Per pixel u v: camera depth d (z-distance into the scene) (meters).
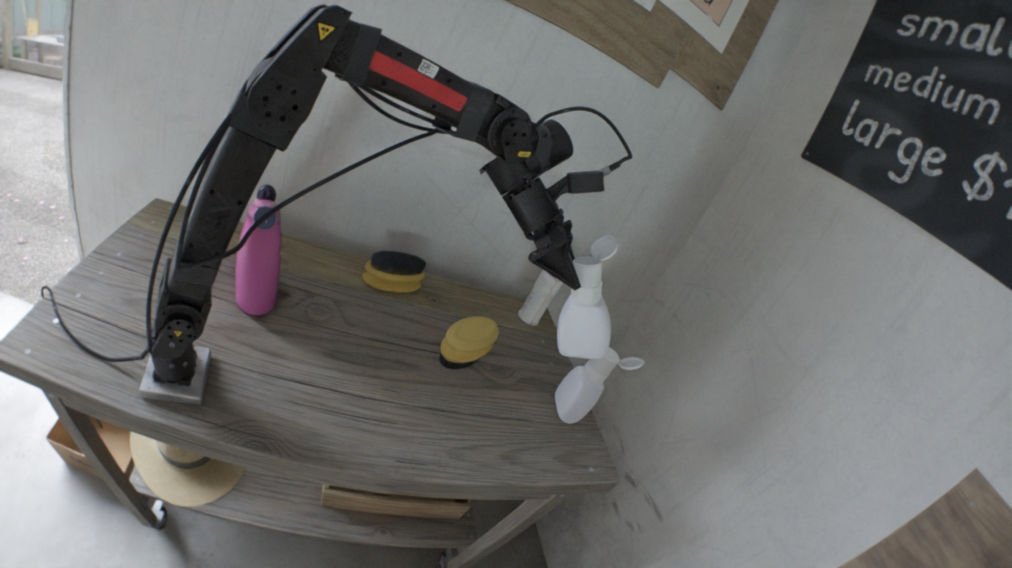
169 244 0.519
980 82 0.276
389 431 0.478
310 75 0.242
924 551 0.259
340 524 0.752
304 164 0.702
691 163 0.871
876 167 0.501
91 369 0.284
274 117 0.247
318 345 0.538
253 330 0.493
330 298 0.635
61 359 0.261
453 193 0.814
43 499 0.444
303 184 0.726
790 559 0.471
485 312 0.822
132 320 0.373
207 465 0.670
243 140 0.254
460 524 0.899
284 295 0.584
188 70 0.512
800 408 0.586
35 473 0.468
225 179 0.263
